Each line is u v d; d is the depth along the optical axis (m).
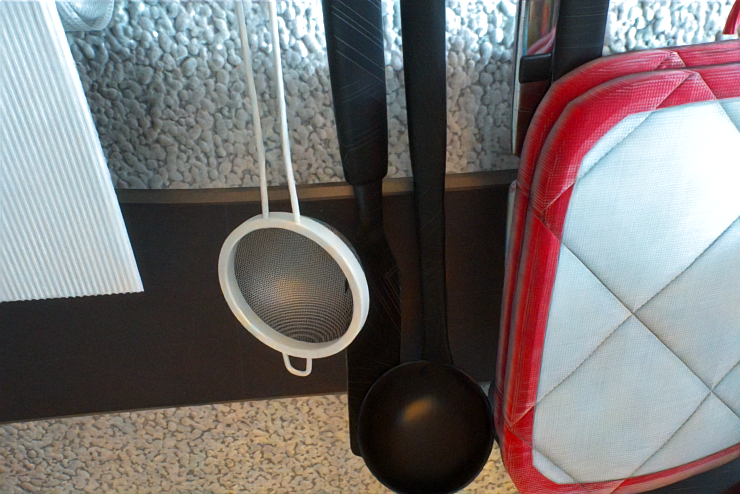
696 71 0.270
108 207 0.317
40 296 0.341
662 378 0.337
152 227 0.436
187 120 0.410
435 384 0.402
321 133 0.417
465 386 0.391
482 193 0.432
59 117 0.295
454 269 0.460
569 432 0.335
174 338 0.480
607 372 0.327
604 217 0.286
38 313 0.465
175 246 0.443
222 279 0.340
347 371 0.380
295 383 0.505
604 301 0.307
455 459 0.389
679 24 0.394
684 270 0.312
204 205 0.429
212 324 0.476
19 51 0.282
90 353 0.484
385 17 0.384
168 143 0.417
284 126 0.289
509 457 0.333
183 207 0.430
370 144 0.300
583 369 0.321
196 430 0.535
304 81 0.400
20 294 0.340
